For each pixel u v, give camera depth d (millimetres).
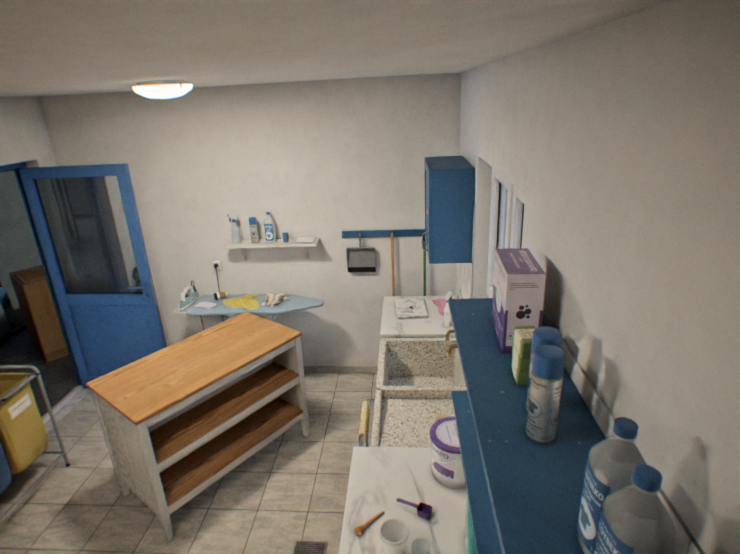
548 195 1465
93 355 4344
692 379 738
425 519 1852
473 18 856
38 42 875
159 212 4129
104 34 818
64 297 4142
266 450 3572
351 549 1745
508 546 809
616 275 1000
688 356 747
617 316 998
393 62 1989
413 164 3812
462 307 1715
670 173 789
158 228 4182
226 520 2985
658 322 835
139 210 4137
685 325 754
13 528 3012
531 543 812
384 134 3750
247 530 2907
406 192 3895
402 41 1186
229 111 3784
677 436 782
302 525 2922
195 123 3839
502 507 885
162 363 3087
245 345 3264
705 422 708
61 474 3434
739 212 629
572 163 1249
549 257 1467
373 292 4227
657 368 841
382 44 1235
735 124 634
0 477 2976
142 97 3800
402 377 3348
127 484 3039
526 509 878
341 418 3888
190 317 4467
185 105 3795
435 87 3599
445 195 2994
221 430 3019
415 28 954
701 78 703
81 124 3916
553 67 1386
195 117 3822
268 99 3728
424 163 3523
